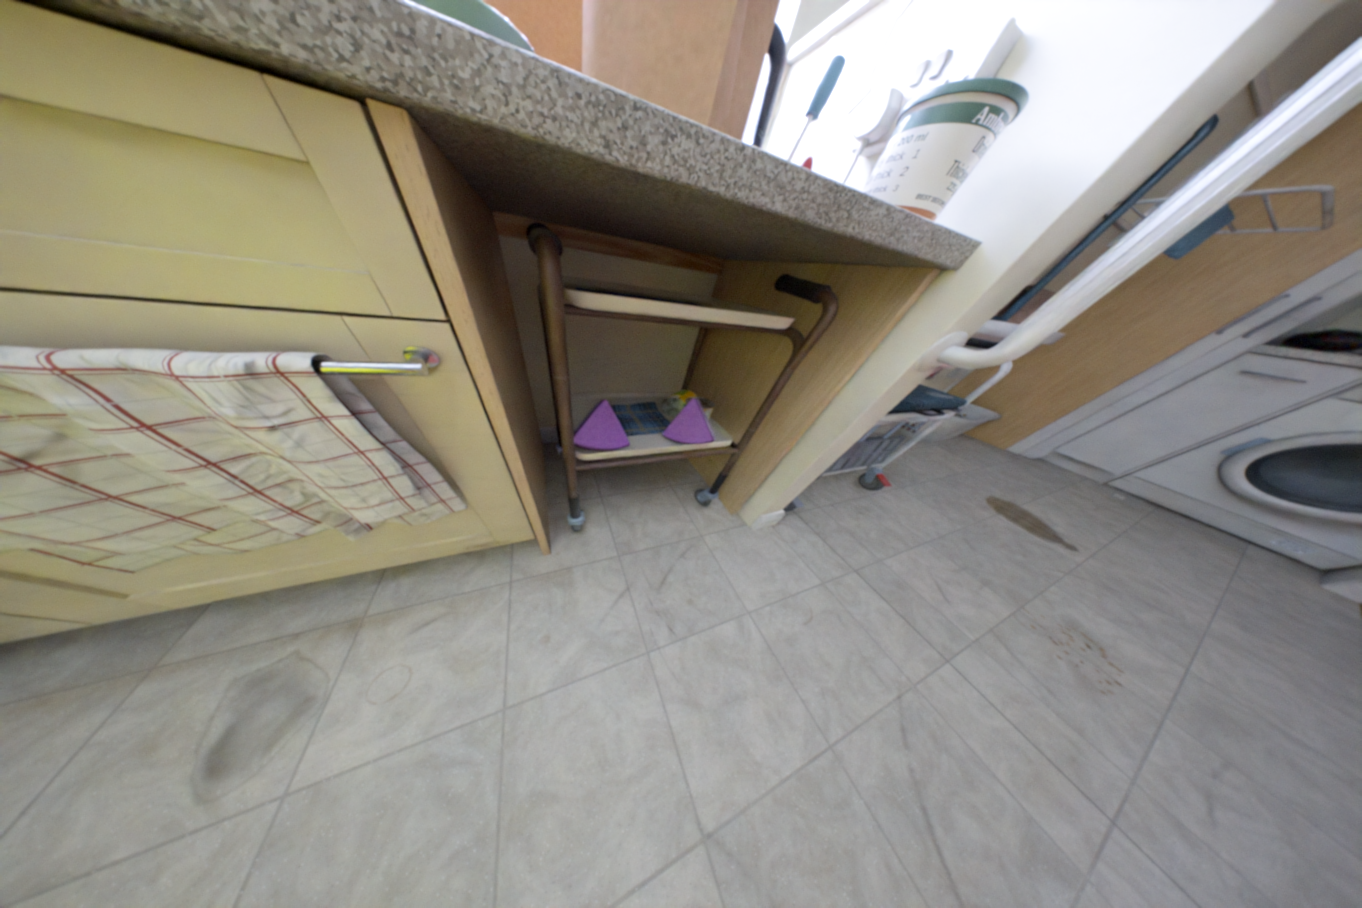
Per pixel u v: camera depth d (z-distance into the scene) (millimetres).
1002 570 851
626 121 172
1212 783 488
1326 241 942
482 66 143
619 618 580
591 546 717
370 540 436
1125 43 244
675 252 685
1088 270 289
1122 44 245
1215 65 216
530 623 549
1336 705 639
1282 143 210
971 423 1523
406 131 158
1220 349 1137
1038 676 600
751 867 352
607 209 341
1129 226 1164
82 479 203
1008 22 280
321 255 189
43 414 176
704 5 189
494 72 145
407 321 227
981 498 1192
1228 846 426
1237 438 1180
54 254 153
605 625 565
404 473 295
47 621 350
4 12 109
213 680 423
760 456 721
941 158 275
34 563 293
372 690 438
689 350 970
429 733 409
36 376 151
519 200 380
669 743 435
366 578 576
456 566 624
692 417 599
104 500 215
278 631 483
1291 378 1054
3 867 290
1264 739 559
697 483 1002
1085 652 662
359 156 159
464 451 349
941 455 1514
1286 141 209
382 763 380
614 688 482
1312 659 736
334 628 498
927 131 269
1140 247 262
